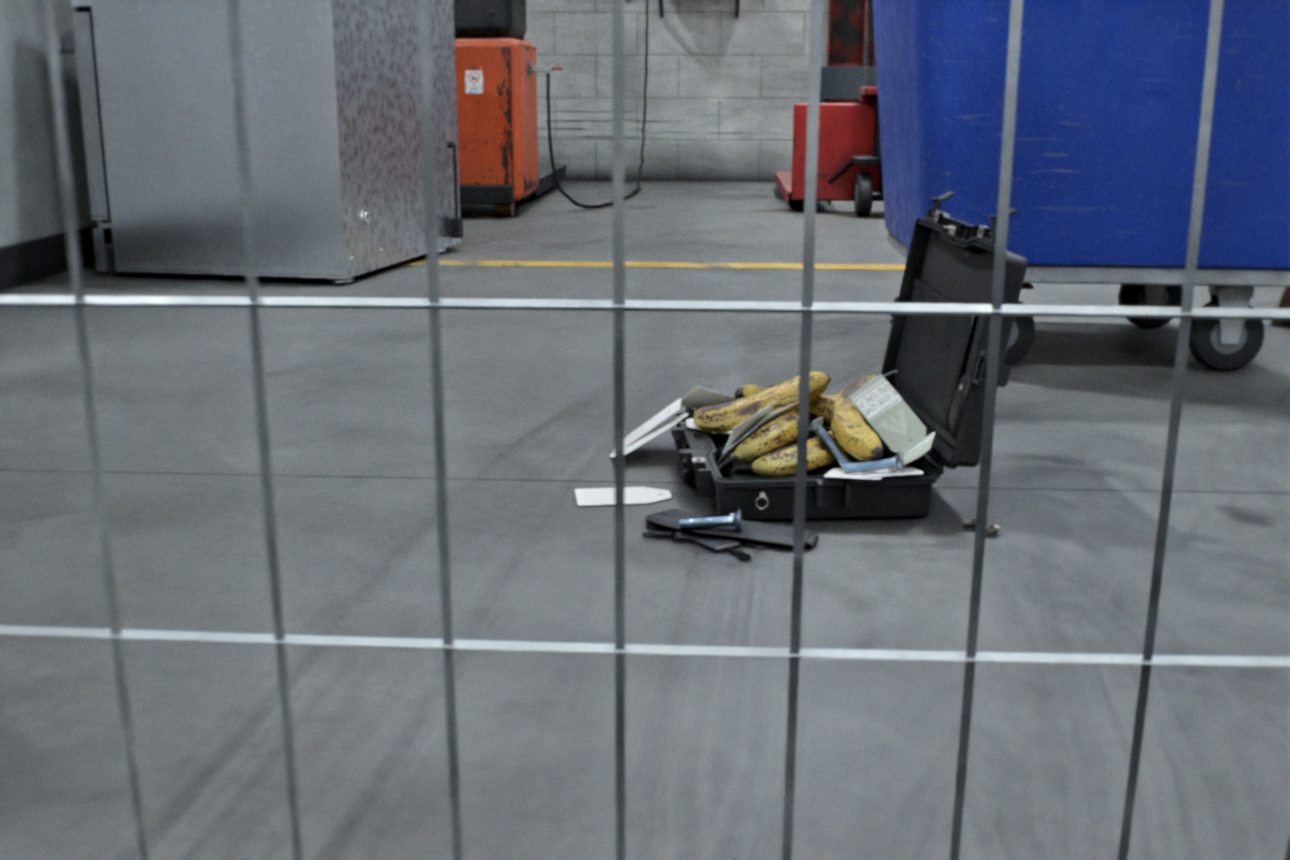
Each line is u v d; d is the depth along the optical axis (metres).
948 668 1.075
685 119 6.321
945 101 2.014
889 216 2.510
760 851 0.817
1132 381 2.116
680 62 6.252
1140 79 1.983
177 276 3.258
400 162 3.334
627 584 1.256
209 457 1.678
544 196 5.530
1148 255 2.077
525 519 1.442
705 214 4.779
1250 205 2.039
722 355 2.309
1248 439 1.769
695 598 1.222
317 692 1.030
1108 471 1.622
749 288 3.061
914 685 1.044
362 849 0.818
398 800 0.875
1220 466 1.643
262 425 0.362
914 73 2.054
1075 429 1.820
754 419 1.473
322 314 2.715
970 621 0.365
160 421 1.856
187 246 3.157
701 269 3.370
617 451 0.358
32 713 0.991
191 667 1.073
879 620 1.172
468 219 4.600
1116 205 2.052
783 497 1.421
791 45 6.202
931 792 0.885
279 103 3.006
